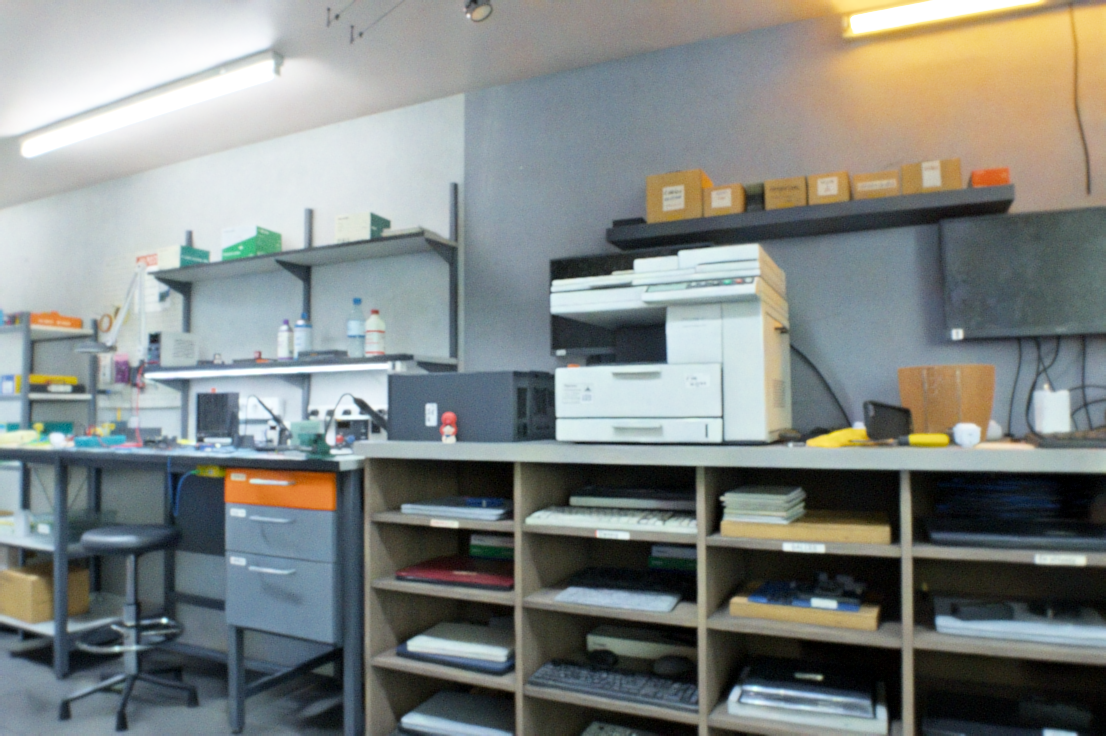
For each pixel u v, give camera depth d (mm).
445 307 2653
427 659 2002
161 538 2446
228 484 2264
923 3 2006
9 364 3899
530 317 2501
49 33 2136
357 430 2468
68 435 3200
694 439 1647
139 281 3036
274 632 2179
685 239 2157
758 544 1604
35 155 3176
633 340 2142
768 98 2186
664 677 1811
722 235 2108
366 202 2837
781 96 2169
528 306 2506
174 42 2231
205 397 2788
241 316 3106
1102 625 1414
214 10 2056
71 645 2744
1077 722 1449
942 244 1874
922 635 1478
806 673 1697
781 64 2173
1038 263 1776
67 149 3119
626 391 1723
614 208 2387
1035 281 1778
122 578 3383
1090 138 1816
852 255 2063
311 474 2116
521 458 1815
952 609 1519
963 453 1397
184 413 3194
